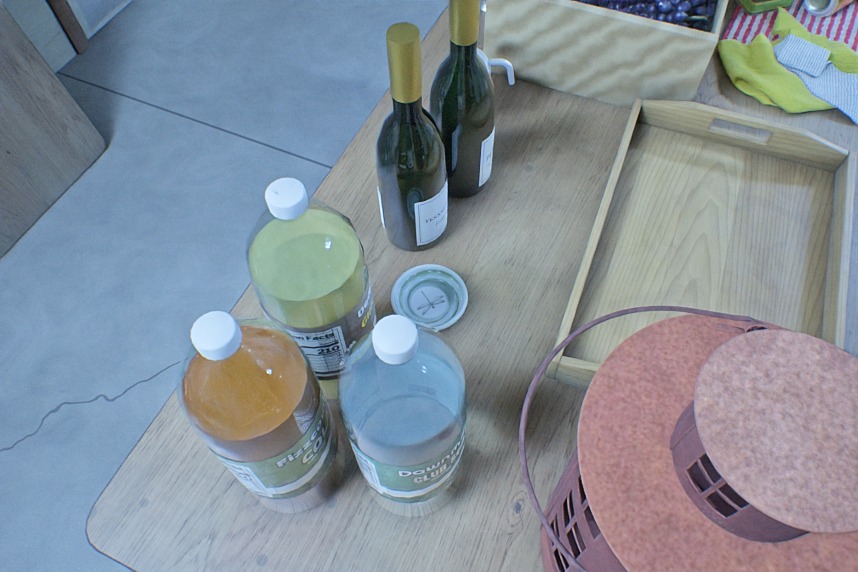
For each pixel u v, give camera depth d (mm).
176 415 766
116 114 2085
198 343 463
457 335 819
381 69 2188
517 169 965
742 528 393
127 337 1656
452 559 679
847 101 1009
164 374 1600
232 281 1743
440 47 1114
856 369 384
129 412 1549
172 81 2165
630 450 435
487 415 763
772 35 1117
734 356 388
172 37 2287
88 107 2103
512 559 679
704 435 364
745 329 472
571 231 904
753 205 914
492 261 878
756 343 393
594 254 872
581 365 740
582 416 447
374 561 679
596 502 417
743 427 366
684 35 897
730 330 480
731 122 1013
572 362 745
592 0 1083
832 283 822
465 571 673
